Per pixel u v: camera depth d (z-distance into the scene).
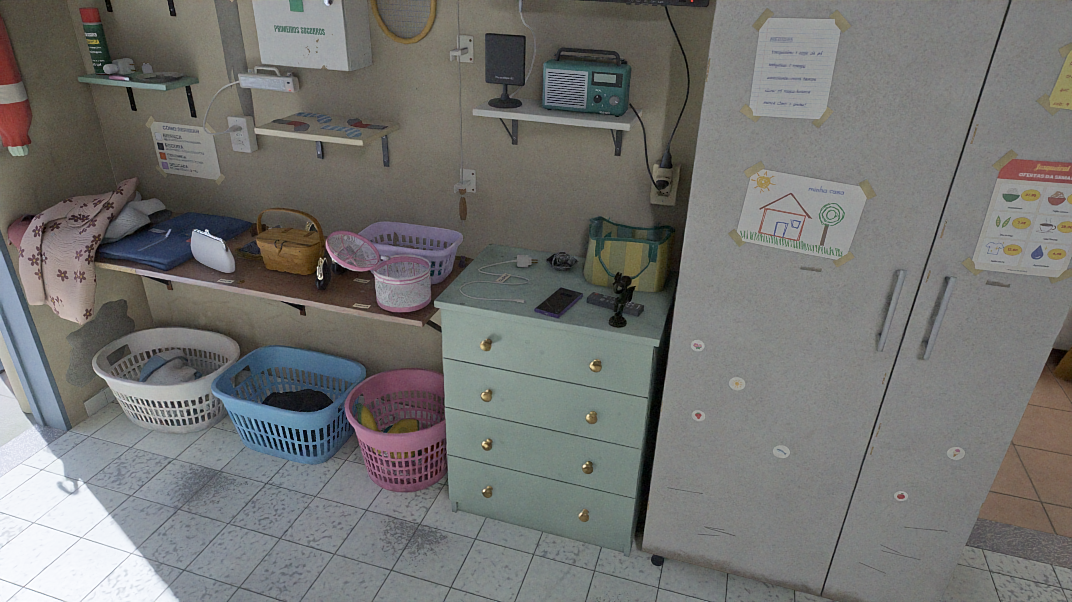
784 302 1.592
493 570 2.098
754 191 1.499
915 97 1.330
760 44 1.369
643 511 2.334
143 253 2.194
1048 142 1.298
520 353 1.910
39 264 2.203
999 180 1.349
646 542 2.048
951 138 1.343
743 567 1.978
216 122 2.390
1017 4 1.220
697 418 1.803
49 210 2.250
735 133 1.459
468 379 2.007
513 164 2.126
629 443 1.934
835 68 1.349
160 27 2.288
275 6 1.980
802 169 1.451
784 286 1.575
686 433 1.834
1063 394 3.025
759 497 1.855
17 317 2.404
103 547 2.136
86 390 2.676
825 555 1.874
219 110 2.364
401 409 2.592
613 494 2.035
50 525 2.209
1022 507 2.400
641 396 1.858
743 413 1.755
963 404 1.572
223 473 2.443
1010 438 1.574
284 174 2.400
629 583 2.070
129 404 2.585
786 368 1.664
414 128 2.174
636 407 1.873
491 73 1.904
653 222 2.075
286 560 2.112
